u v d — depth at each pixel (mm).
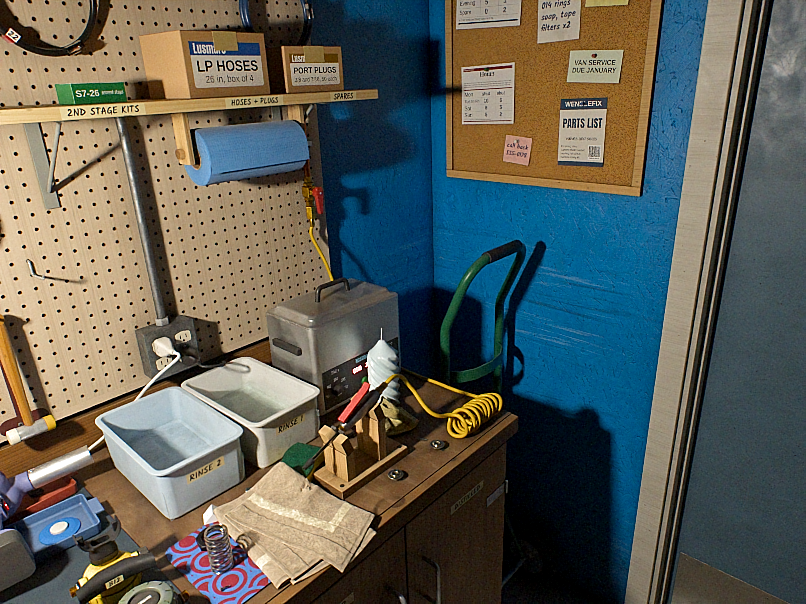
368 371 1270
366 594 977
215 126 1199
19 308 1005
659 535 1616
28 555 815
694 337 1388
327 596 899
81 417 1129
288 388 1220
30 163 969
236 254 1303
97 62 1010
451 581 1194
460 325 1891
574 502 1788
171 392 1184
